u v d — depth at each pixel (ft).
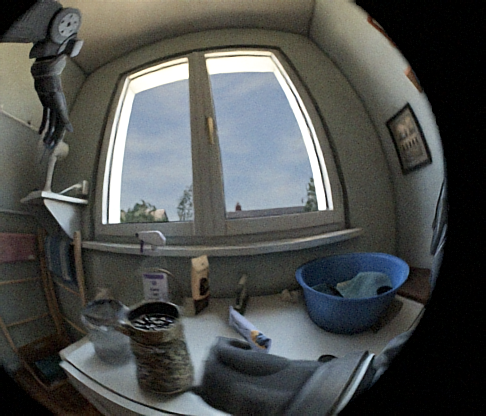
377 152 1.223
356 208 1.293
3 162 1.241
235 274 1.558
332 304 0.531
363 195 1.275
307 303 0.809
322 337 0.505
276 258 1.486
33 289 1.632
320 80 1.598
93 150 2.301
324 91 1.566
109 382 0.317
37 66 0.235
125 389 0.302
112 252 1.919
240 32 2.139
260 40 1.984
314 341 0.509
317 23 1.044
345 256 1.060
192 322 1.067
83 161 2.329
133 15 1.607
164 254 1.607
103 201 2.134
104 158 2.245
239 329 0.810
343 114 1.454
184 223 1.802
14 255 1.344
